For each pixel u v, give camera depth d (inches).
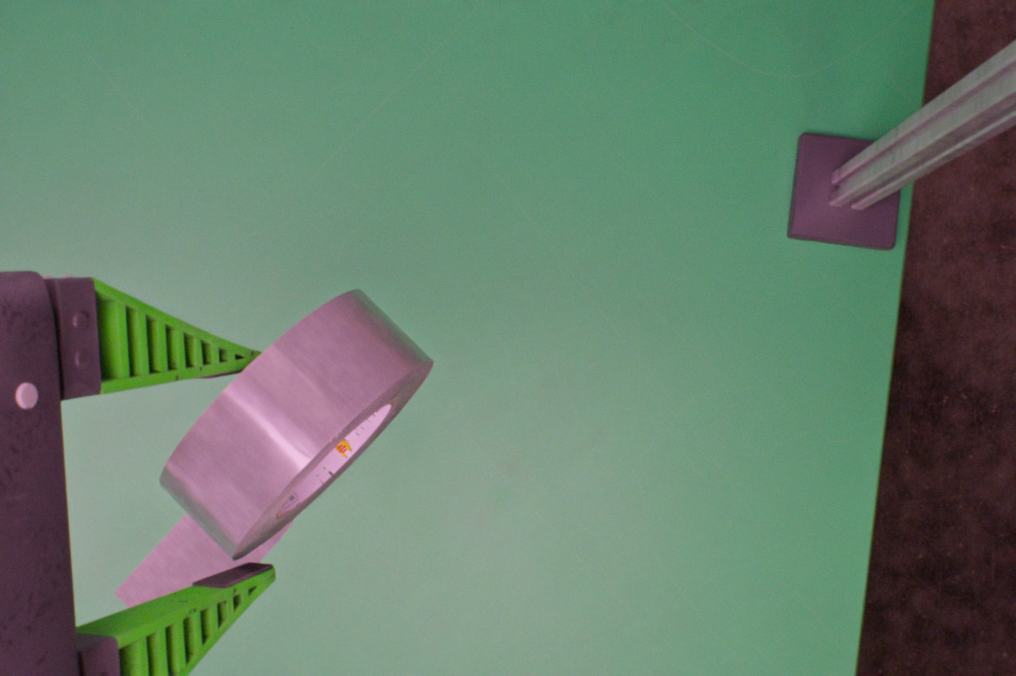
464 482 30.08
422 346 30.19
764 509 30.01
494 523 30.05
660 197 30.27
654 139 30.32
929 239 63.66
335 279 30.26
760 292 30.18
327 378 14.42
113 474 30.15
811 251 30.21
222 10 30.49
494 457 30.10
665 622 29.94
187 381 30.21
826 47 30.36
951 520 63.20
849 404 30.08
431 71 30.41
